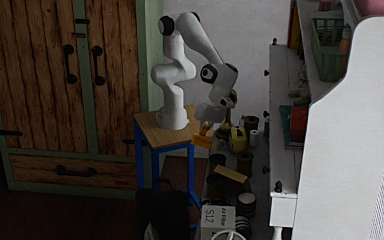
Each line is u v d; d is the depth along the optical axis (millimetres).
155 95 3594
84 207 3711
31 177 3790
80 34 3172
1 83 3426
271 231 2194
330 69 1672
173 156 4259
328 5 2003
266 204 2343
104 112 3445
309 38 1904
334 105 1440
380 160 1509
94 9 3099
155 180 2479
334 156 1521
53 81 3374
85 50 3237
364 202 1589
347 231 1651
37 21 3179
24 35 3236
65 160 3677
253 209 2254
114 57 3238
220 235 1826
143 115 3233
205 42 2597
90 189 3781
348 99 1426
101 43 3202
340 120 1461
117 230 3514
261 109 3977
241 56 3783
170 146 2978
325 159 1529
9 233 3480
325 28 1812
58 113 3490
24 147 3663
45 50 3270
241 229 2095
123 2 3057
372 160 1513
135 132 3269
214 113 2503
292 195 1607
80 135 3557
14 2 3136
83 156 3642
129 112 3422
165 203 2482
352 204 1597
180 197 2473
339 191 1579
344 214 1620
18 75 3381
